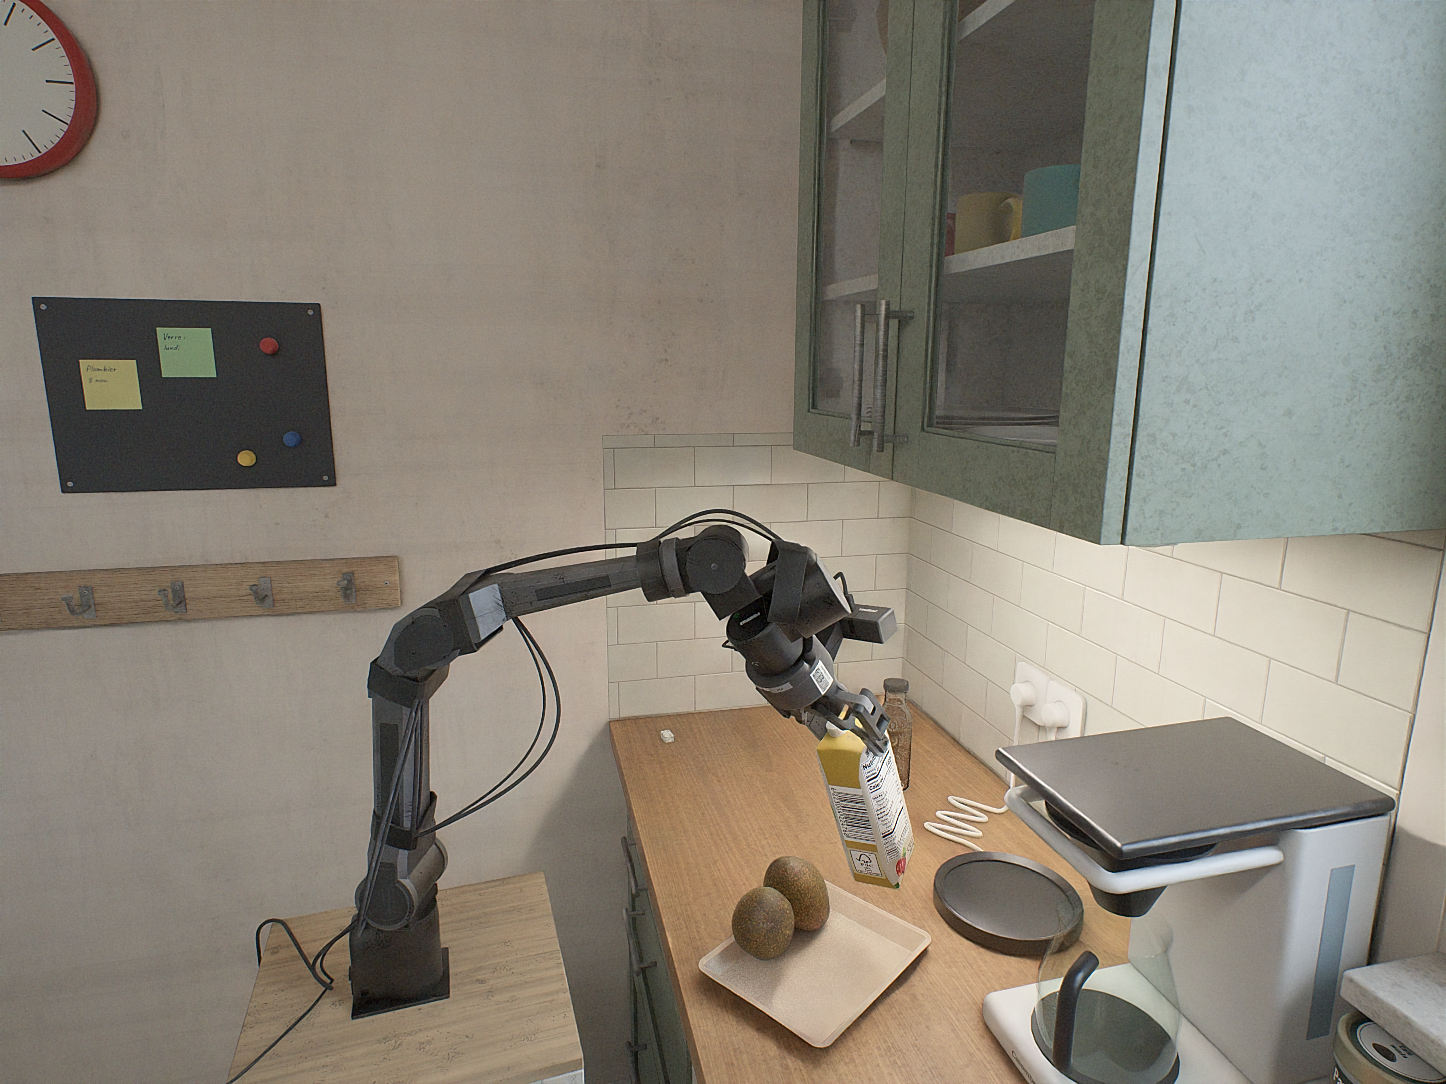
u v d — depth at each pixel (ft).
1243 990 2.478
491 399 4.749
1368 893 2.376
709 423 5.088
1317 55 1.851
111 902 4.774
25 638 4.407
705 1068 2.677
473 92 4.425
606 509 5.016
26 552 4.331
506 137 4.506
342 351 4.512
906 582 5.608
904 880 3.660
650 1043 4.721
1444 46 1.928
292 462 4.534
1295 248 1.935
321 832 4.991
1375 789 2.380
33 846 4.614
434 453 4.730
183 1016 5.003
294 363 4.443
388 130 4.362
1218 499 2.021
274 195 4.293
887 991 3.011
